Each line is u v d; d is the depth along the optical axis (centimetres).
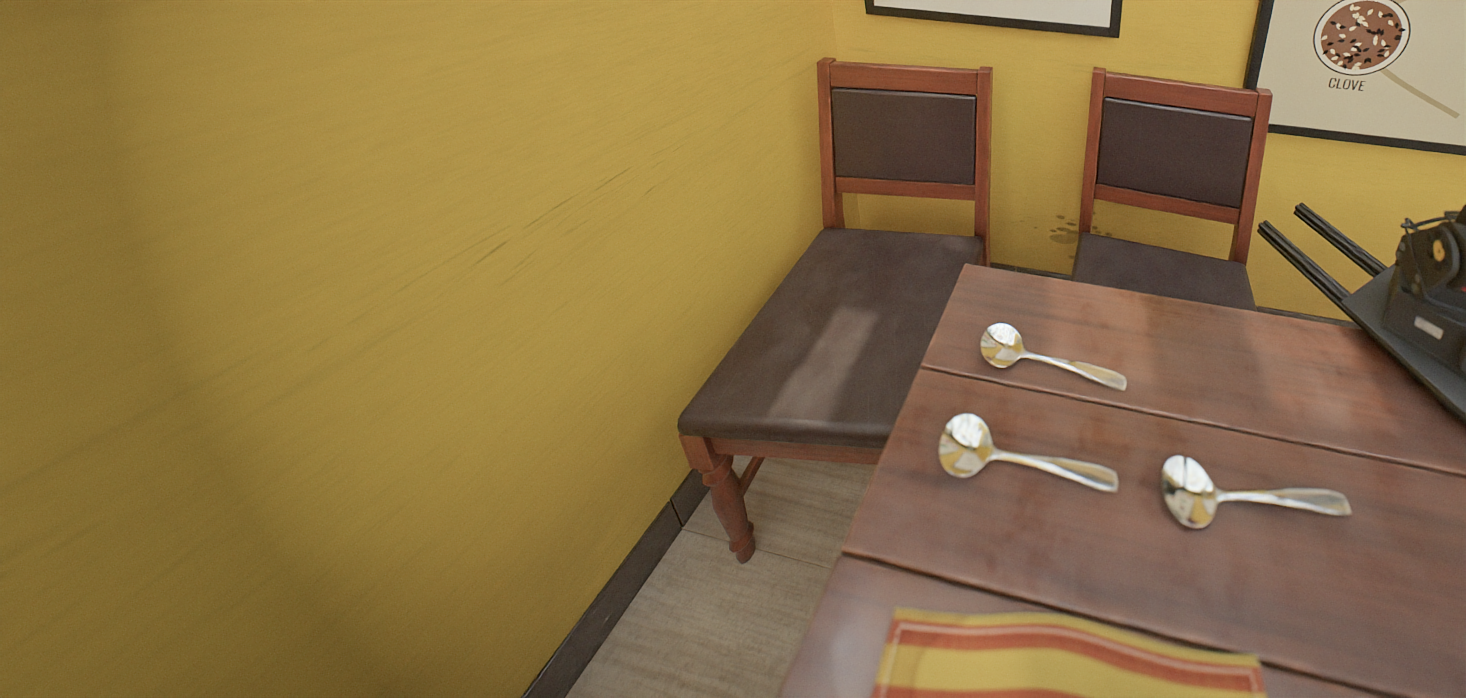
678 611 71.9
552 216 58.0
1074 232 121.8
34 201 29.8
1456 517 37.3
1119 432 41.9
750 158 89.6
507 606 56.8
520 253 55.1
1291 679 29.2
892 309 80.6
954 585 32.4
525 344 56.4
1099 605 31.8
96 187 31.6
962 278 57.1
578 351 62.3
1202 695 28.4
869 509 36.0
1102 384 45.8
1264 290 118.7
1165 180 96.8
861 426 63.5
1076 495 37.4
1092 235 100.1
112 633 33.4
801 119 103.4
